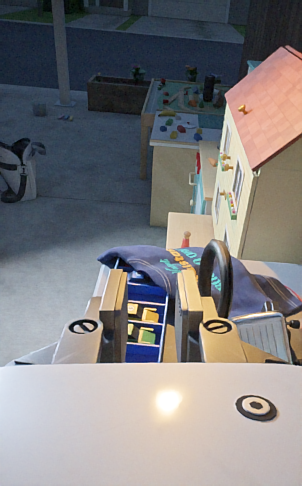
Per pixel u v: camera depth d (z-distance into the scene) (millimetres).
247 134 871
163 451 67
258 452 68
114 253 716
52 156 3040
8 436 70
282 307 682
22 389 84
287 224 827
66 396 81
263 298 667
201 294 590
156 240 2195
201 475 62
